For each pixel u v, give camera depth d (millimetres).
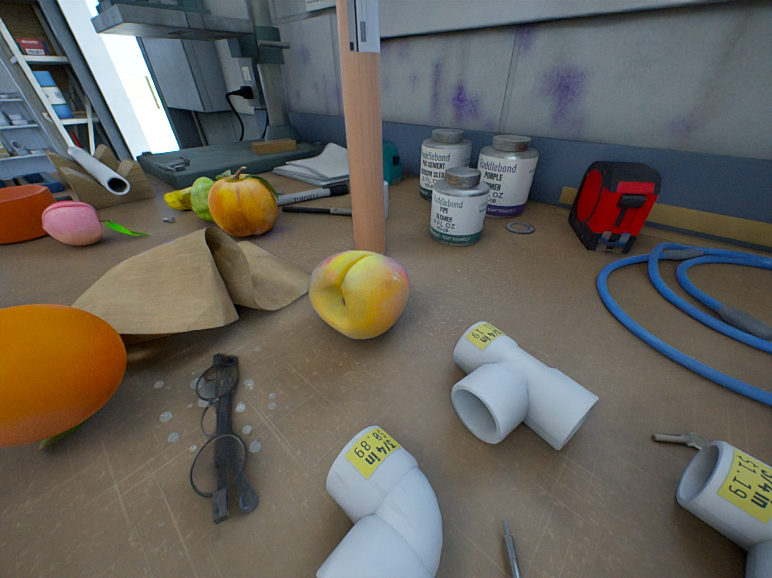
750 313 249
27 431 134
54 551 126
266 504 140
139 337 229
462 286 284
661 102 355
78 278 300
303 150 678
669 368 203
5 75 3304
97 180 467
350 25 213
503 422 144
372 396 187
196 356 215
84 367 145
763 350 214
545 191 459
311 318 248
